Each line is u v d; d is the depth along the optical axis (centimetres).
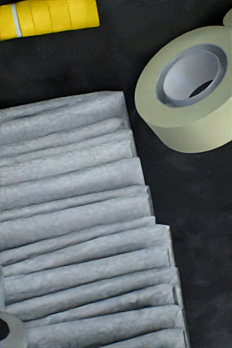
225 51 38.9
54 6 37.4
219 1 40.2
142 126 44.5
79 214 37.0
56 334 32.9
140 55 41.5
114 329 32.9
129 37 40.7
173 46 40.9
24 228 37.2
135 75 42.3
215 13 40.6
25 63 40.8
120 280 34.7
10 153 40.5
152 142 45.4
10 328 18.1
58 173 38.8
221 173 47.7
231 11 40.4
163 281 34.6
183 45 40.6
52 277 35.1
